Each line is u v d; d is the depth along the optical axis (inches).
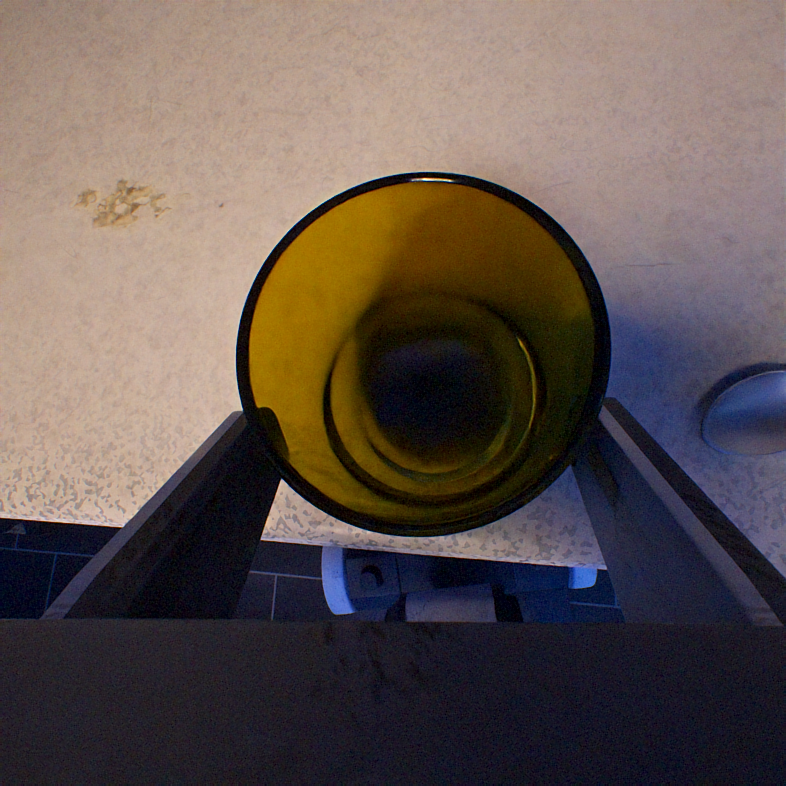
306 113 7.54
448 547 6.18
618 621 37.70
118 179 7.79
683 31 6.92
